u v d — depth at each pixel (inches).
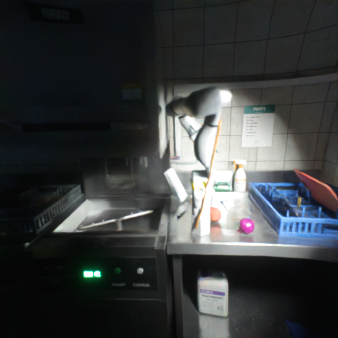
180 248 40.23
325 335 53.52
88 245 40.36
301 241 40.68
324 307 59.60
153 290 41.81
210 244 39.63
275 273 68.16
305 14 54.40
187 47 57.04
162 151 38.37
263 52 56.41
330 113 59.42
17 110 34.41
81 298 43.16
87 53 31.57
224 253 39.94
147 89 32.39
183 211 51.93
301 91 58.33
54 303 43.53
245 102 59.75
